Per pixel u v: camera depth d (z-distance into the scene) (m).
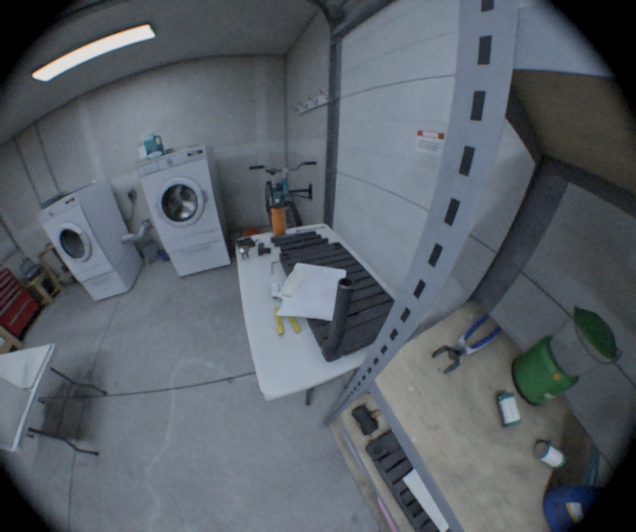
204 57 1.056
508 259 0.294
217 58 1.126
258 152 2.154
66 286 1.612
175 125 1.475
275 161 2.323
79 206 0.871
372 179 0.878
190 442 0.704
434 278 0.133
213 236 1.768
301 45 1.003
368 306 0.625
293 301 0.653
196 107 1.449
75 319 1.187
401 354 0.307
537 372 0.162
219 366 1.149
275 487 0.581
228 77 1.348
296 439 0.813
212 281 1.858
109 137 1.105
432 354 0.299
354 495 0.543
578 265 0.163
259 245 0.926
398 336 0.193
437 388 0.245
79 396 0.631
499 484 0.087
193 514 0.370
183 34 0.581
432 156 0.513
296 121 1.697
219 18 0.534
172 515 0.326
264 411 0.938
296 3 0.498
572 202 0.151
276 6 0.516
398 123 0.584
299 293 0.669
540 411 0.143
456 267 0.558
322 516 0.457
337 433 0.774
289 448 0.768
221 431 0.801
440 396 0.232
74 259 1.036
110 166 1.320
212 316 1.499
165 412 0.810
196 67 1.107
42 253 1.017
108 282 1.446
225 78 1.343
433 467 0.145
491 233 0.399
